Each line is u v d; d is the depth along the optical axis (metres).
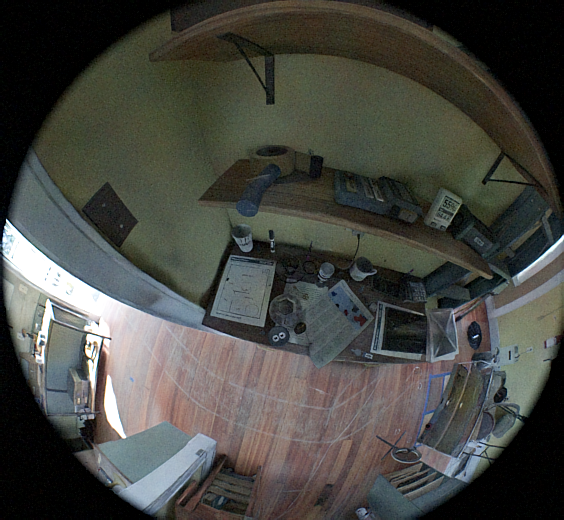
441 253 0.230
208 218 0.493
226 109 0.247
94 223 0.125
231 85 0.188
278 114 0.256
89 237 0.113
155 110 0.140
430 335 0.542
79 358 0.560
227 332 0.502
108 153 0.103
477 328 0.926
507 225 0.150
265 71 0.156
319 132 0.280
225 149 0.358
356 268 0.559
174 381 0.898
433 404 0.710
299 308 0.540
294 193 0.286
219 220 0.567
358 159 0.314
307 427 0.783
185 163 0.304
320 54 0.108
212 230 0.537
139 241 0.243
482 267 0.213
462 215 0.215
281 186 0.298
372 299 0.569
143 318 1.147
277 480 0.470
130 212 0.199
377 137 0.246
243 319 0.527
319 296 0.575
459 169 0.195
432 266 0.556
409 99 0.133
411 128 0.189
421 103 0.126
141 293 0.254
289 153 0.285
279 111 0.249
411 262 0.586
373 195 0.250
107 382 0.673
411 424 0.657
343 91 0.176
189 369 0.976
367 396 0.890
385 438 0.638
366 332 0.504
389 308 0.535
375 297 0.573
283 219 0.584
